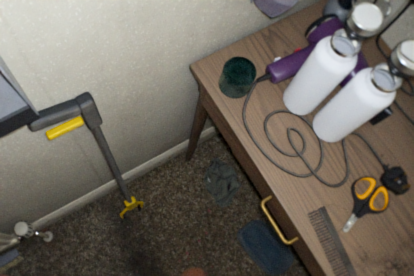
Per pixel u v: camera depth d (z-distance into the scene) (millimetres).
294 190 759
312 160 778
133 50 699
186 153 1475
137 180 1519
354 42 616
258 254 1427
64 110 711
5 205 1064
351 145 788
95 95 775
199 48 832
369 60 853
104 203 1490
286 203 751
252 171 852
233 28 830
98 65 682
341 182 758
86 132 914
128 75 773
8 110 538
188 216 1474
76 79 685
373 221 738
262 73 841
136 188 1509
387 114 737
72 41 583
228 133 877
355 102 627
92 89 747
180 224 1465
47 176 1036
